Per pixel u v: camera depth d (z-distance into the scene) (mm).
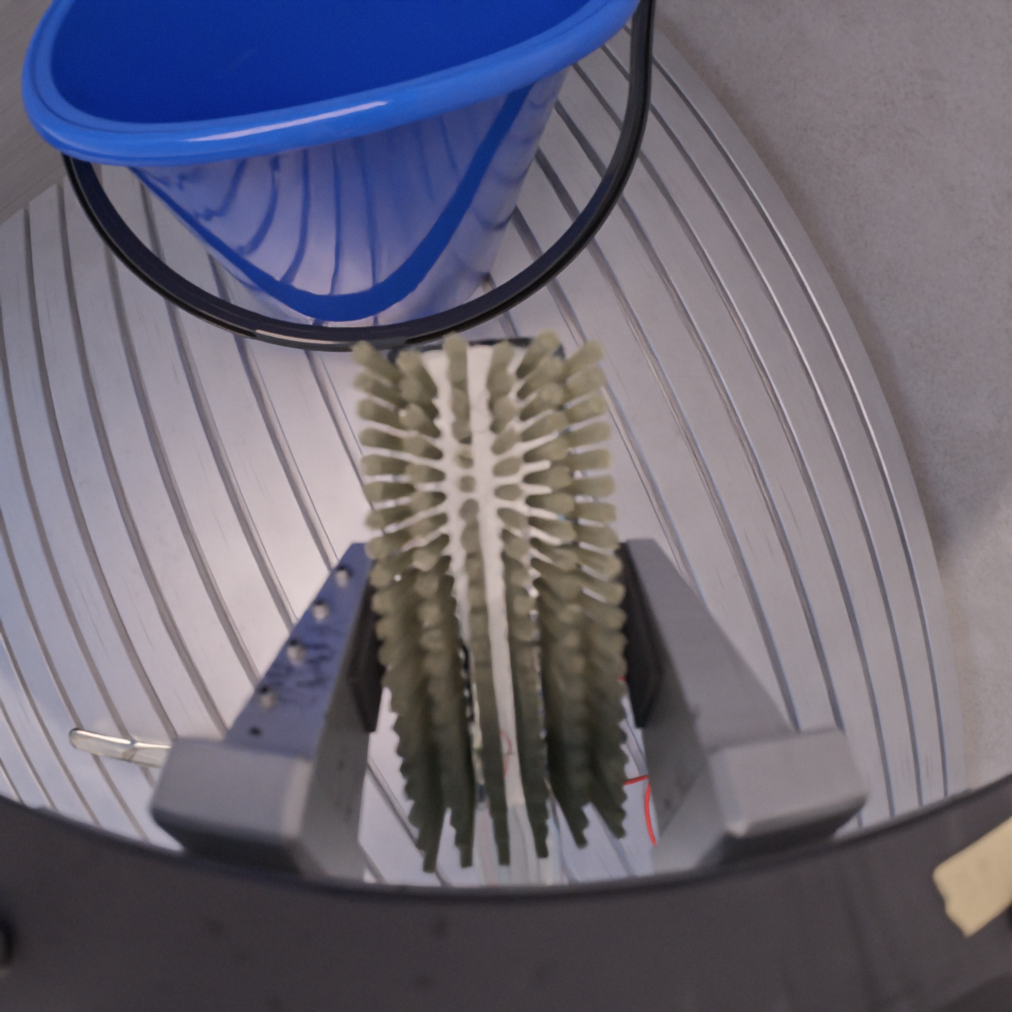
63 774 331
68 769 340
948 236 313
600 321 401
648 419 403
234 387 365
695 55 447
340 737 67
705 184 424
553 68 129
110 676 344
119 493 357
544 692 99
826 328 432
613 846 402
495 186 228
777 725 59
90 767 336
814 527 420
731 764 51
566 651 86
